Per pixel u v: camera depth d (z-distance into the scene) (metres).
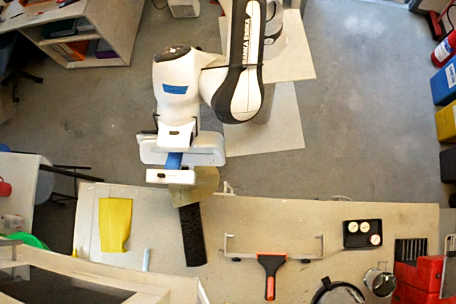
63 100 2.072
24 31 1.531
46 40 1.714
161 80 0.485
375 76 1.880
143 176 1.872
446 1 1.712
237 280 0.845
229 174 1.823
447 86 1.590
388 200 1.688
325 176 1.763
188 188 0.854
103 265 0.502
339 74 1.906
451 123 1.559
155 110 1.969
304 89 1.904
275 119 1.862
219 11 2.111
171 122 0.540
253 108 0.488
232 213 0.893
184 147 0.525
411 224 0.827
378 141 1.778
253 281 0.840
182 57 0.468
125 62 1.980
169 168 0.516
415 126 1.774
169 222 0.904
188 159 0.638
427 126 1.765
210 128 1.902
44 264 0.470
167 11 2.160
